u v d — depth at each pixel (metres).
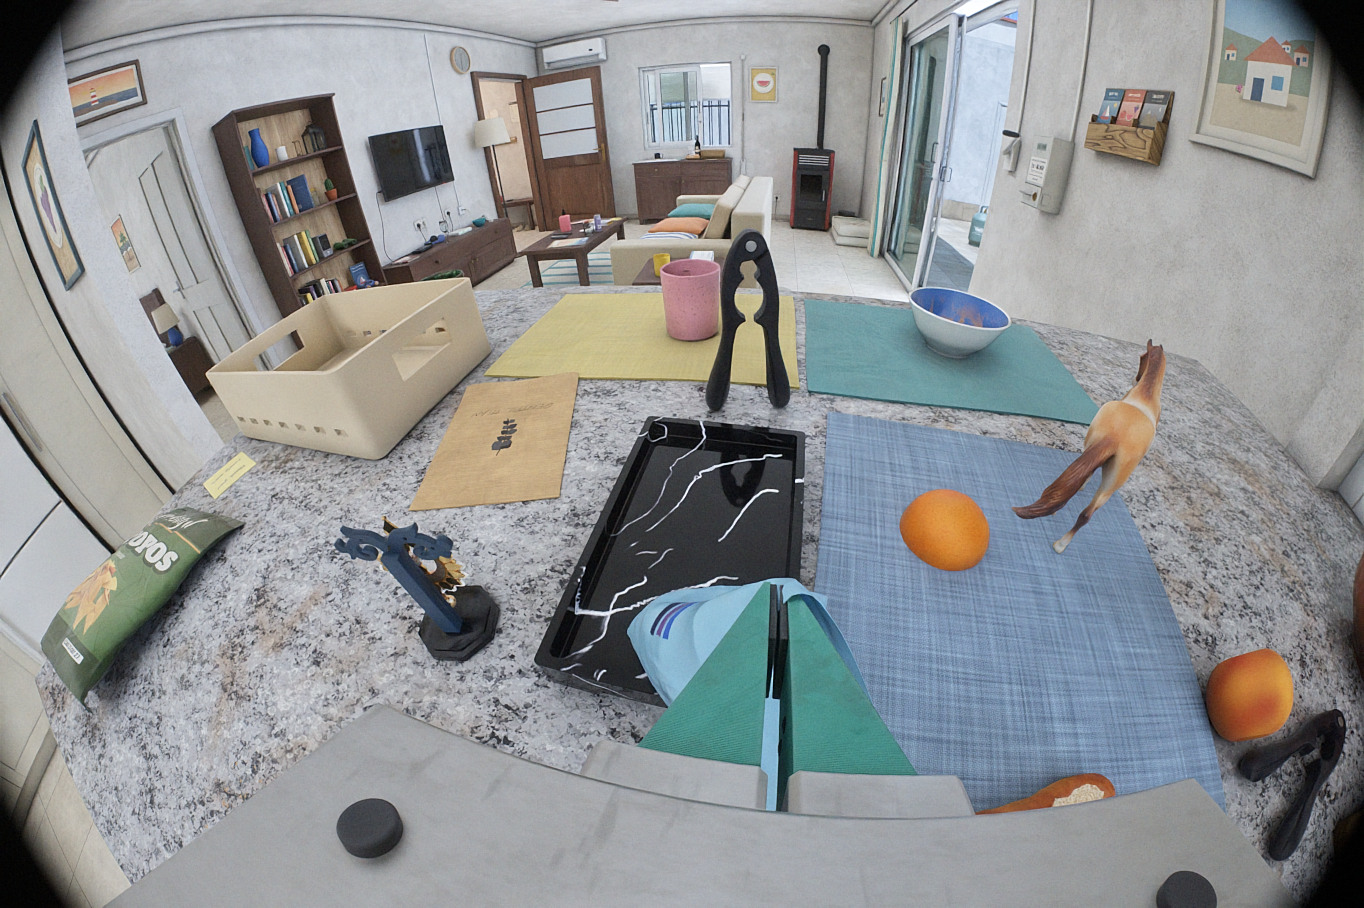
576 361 0.568
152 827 0.123
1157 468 0.363
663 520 0.335
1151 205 0.726
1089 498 0.339
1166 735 0.170
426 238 3.475
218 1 0.856
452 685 0.251
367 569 0.322
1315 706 0.121
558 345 0.610
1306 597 0.193
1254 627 0.199
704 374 0.525
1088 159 0.951
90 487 0.898
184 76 1.028
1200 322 0.625
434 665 0.261
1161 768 0.156
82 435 0.853
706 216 3.324
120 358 0.717
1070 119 0.988
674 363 0.549
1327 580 0.193
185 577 0.288
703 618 0.154
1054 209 1.173
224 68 1.240
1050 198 1.153
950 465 0.386
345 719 0.225
